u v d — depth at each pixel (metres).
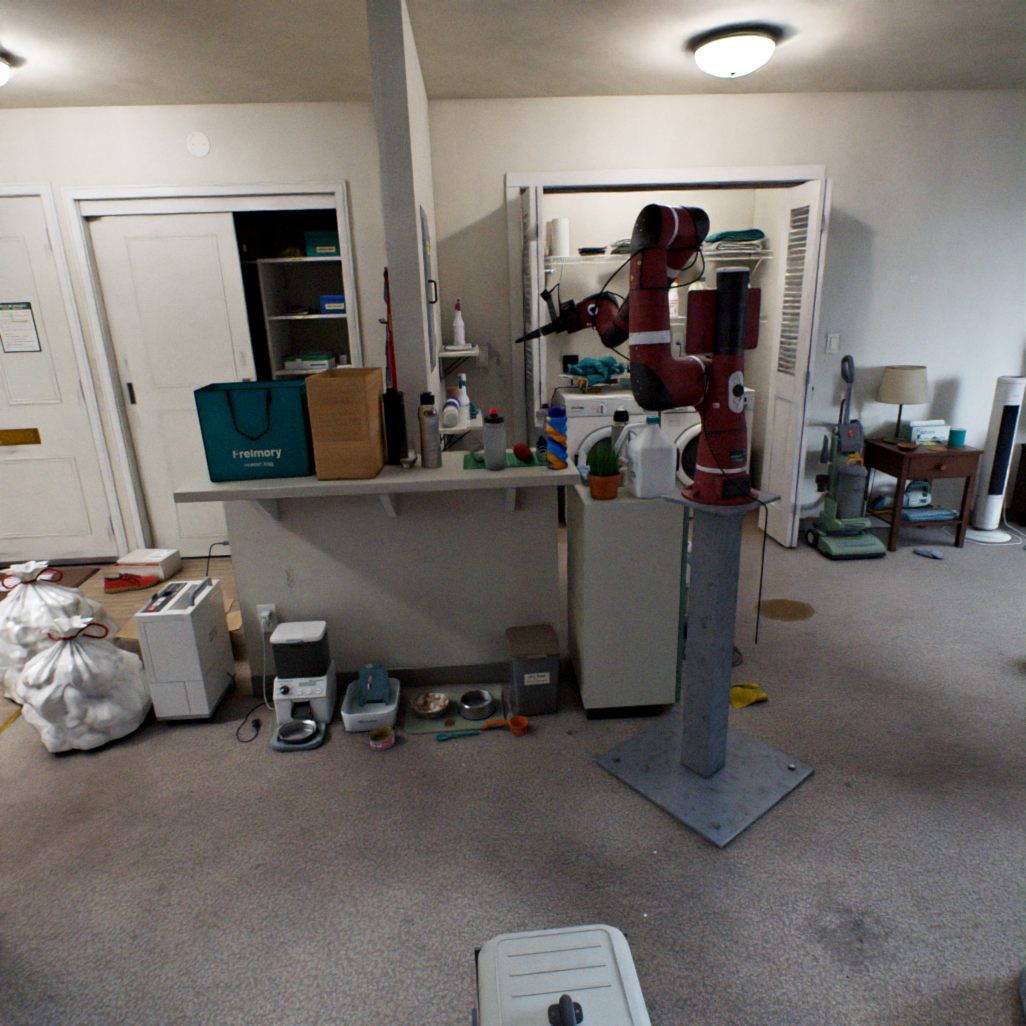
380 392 2.410
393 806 2.112
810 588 3.529
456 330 3.709
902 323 4.003
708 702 2.092
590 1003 1.212
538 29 2.625
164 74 2.992
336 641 2.689
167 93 3.262
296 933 1.697
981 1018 1.448
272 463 2.289
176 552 4.001
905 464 3.812
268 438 2.262
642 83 3.357
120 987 1.576
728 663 2.100
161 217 3.634
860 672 2.753
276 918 1.740
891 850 1.886
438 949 1.644
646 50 2.894
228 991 1.559
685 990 1.528
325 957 1.633
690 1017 1.471
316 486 2.203
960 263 3.919
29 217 3.570
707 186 3.767
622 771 2.214
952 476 3.856
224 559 4.194
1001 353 4.091
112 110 3.446
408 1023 1.478
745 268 1.743
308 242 4.031
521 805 2.099
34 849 1.987
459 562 2.620
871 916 1.691
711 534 1.949
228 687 2.722
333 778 2.244
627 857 1.893
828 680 2.705
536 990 1.236
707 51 2.763
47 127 3.452
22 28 2.448
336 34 2.607
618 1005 1.207
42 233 3.597
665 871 1.843
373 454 2.257
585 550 2.302
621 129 3.609
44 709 2.328
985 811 2.013
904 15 2.599
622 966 1.277
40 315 3.712
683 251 1.843
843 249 3.858
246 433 2.248
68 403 3.863
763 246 4.629
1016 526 4.309
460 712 2.550
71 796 2.199
